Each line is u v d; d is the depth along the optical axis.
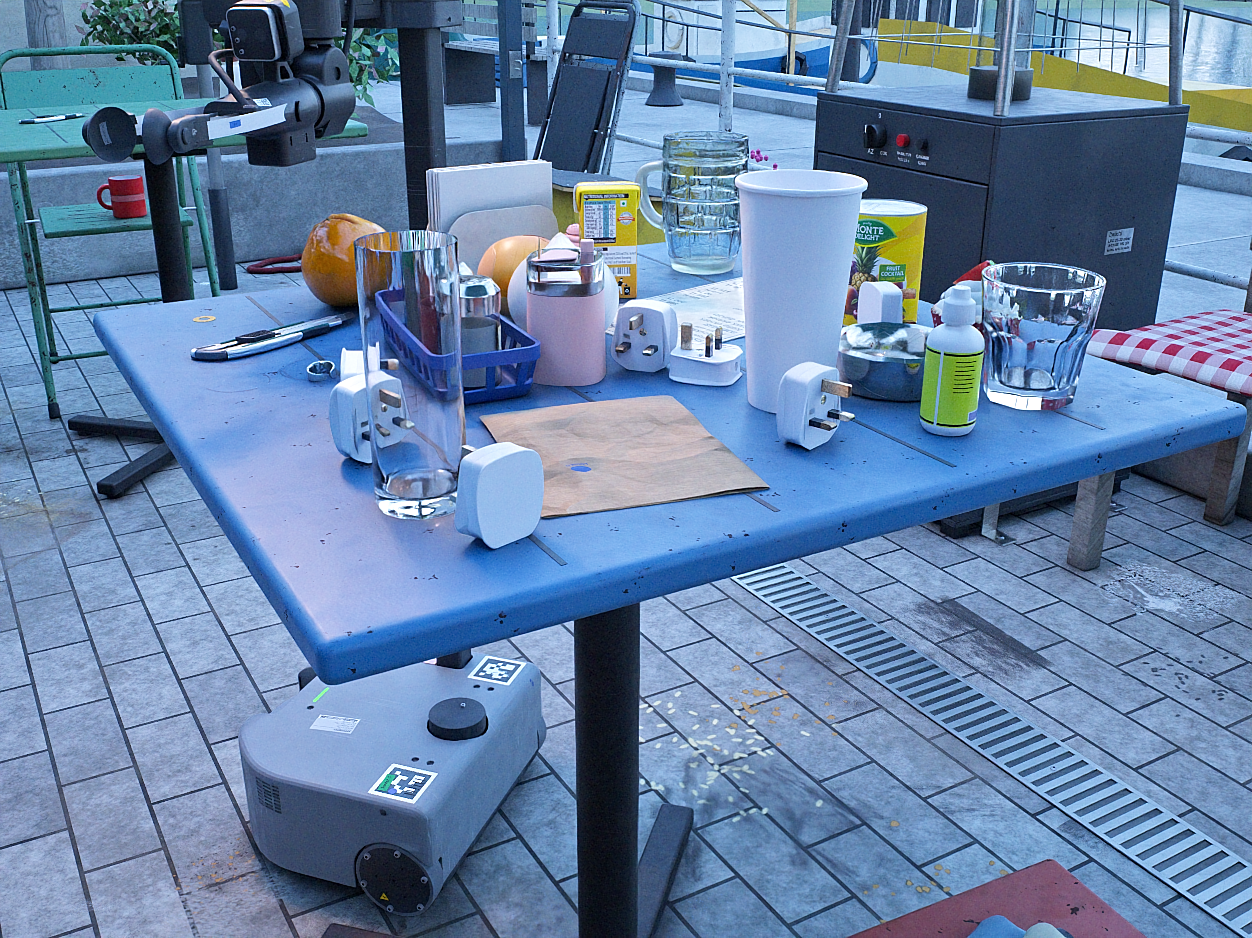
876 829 1.596
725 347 0.964
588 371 0.935
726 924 1.437
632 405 0.863
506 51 4.707
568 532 0.698
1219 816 1.618
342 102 1.117
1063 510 2.531
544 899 1.475
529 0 8.100
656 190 3.977
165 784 1.676
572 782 1.687
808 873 1.518
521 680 1.630
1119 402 0.908
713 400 0.908
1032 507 2.545
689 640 2.042
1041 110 2.191
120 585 2.211
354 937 1.359
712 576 0.690
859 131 2.397
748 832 1.590
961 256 2.226
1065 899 0.828
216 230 3.763
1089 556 2.265
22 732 1.786
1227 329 2.196
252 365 0.983
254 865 1.526
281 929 1.425
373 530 0.699
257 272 4.413
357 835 1.420
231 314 1.125
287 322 1.100
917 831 1.592
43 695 1.877
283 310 1.138
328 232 1.104
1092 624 2.093
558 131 4.610
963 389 0.825
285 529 0.700
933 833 1.588
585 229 1.150
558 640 2.040
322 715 1.547
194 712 1.838
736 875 1.515
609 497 0.738
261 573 0.665
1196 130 2.514
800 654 2.001
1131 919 1.442
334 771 1.440
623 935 1.225
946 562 2.310
